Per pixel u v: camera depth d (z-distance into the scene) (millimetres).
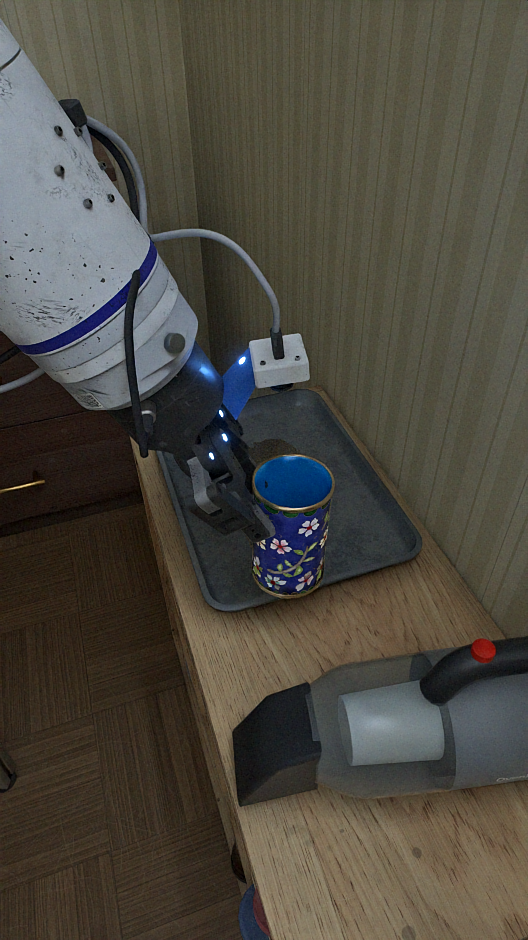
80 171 295
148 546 1436
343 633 608
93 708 1139
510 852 463
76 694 1161
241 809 489
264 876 454
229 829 941
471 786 456
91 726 1113
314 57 709
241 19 903
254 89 919
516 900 440
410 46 531
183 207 1463
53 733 1105
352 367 811
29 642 1247
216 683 570
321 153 750
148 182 1402
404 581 655
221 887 923
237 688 566
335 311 822
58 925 892
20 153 270
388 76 574
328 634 608
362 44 604
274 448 814
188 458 407
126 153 349
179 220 1480
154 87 1287
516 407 508
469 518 619
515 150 442
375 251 677
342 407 878
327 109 708
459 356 570
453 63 484
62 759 1070
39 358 341
